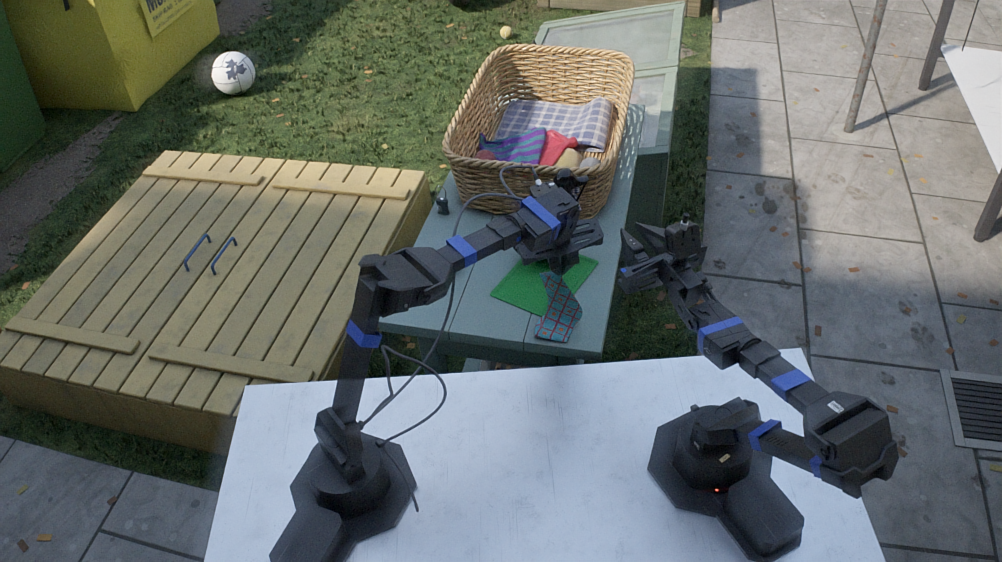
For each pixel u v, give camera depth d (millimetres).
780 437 1026
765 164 2910
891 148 2973
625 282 1143
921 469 1884
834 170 2867
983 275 2405
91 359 2002
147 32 3418
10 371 2008
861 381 2110
